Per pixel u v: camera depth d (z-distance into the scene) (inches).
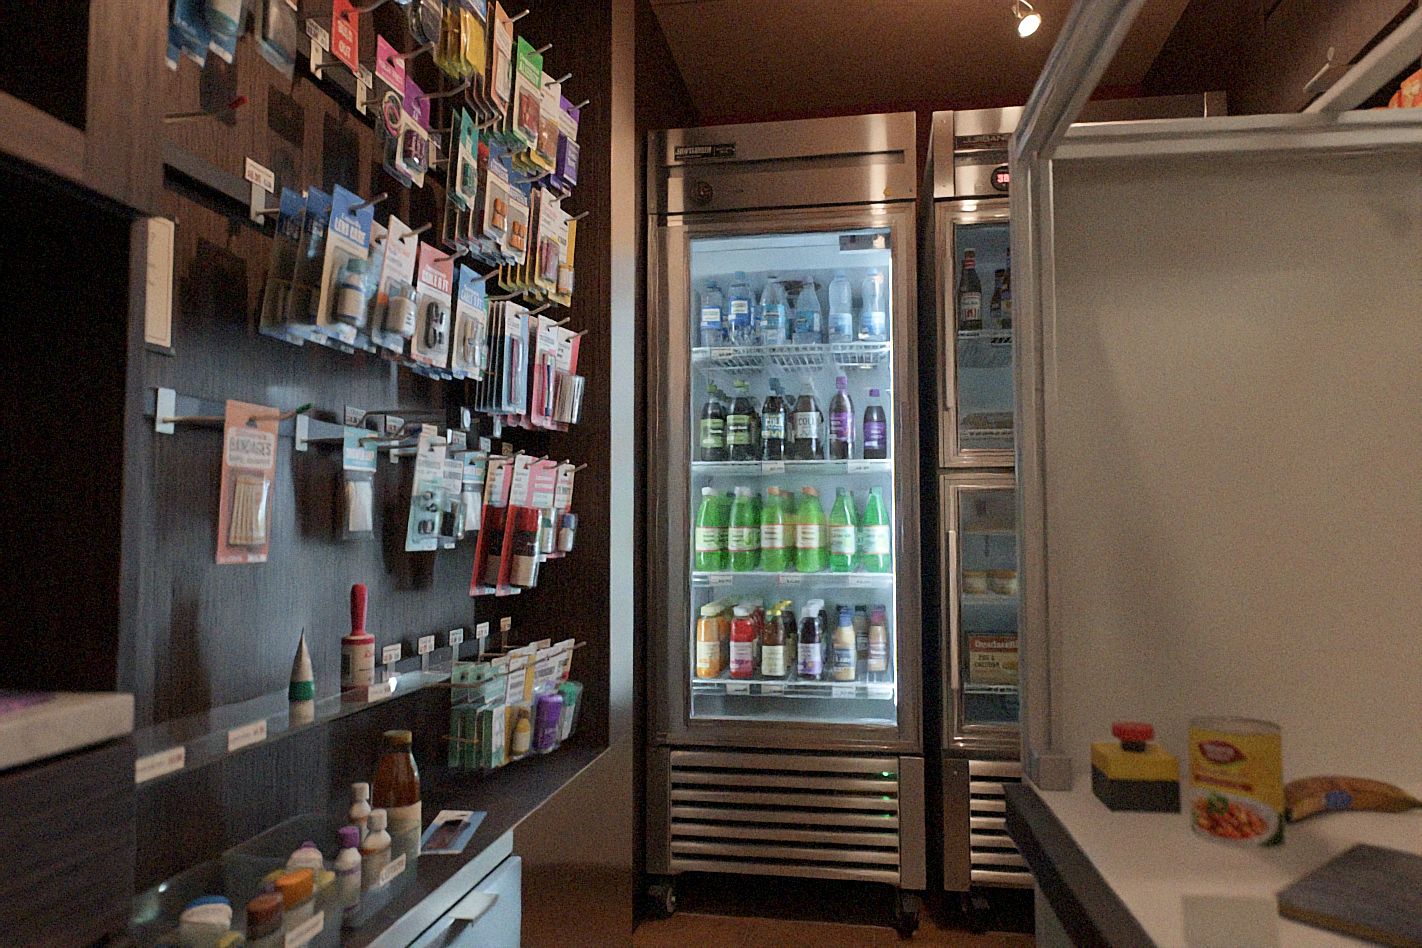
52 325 30.53
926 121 131.64
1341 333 43.16
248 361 50.72
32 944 25.69
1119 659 43.54
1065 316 44.68
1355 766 42.09
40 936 25.94
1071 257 44.79
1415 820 36.32
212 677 47.70
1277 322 43.52
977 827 93.48
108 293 30.25
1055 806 38.23
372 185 63.52
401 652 66.68
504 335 72.67
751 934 95.01
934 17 110.66
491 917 56.05
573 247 85.02
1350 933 25.96
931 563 108.91
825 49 118.01
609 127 86.85
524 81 73.66
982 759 94.52
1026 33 91.77
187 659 45.98
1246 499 43.26
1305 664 42.57
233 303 49.58
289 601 54.02
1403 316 42.89
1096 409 44.27
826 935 94.74
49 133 26.33
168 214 44.75
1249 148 42.60
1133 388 44.13
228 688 48.86
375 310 51.70
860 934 94.96
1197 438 43.66
